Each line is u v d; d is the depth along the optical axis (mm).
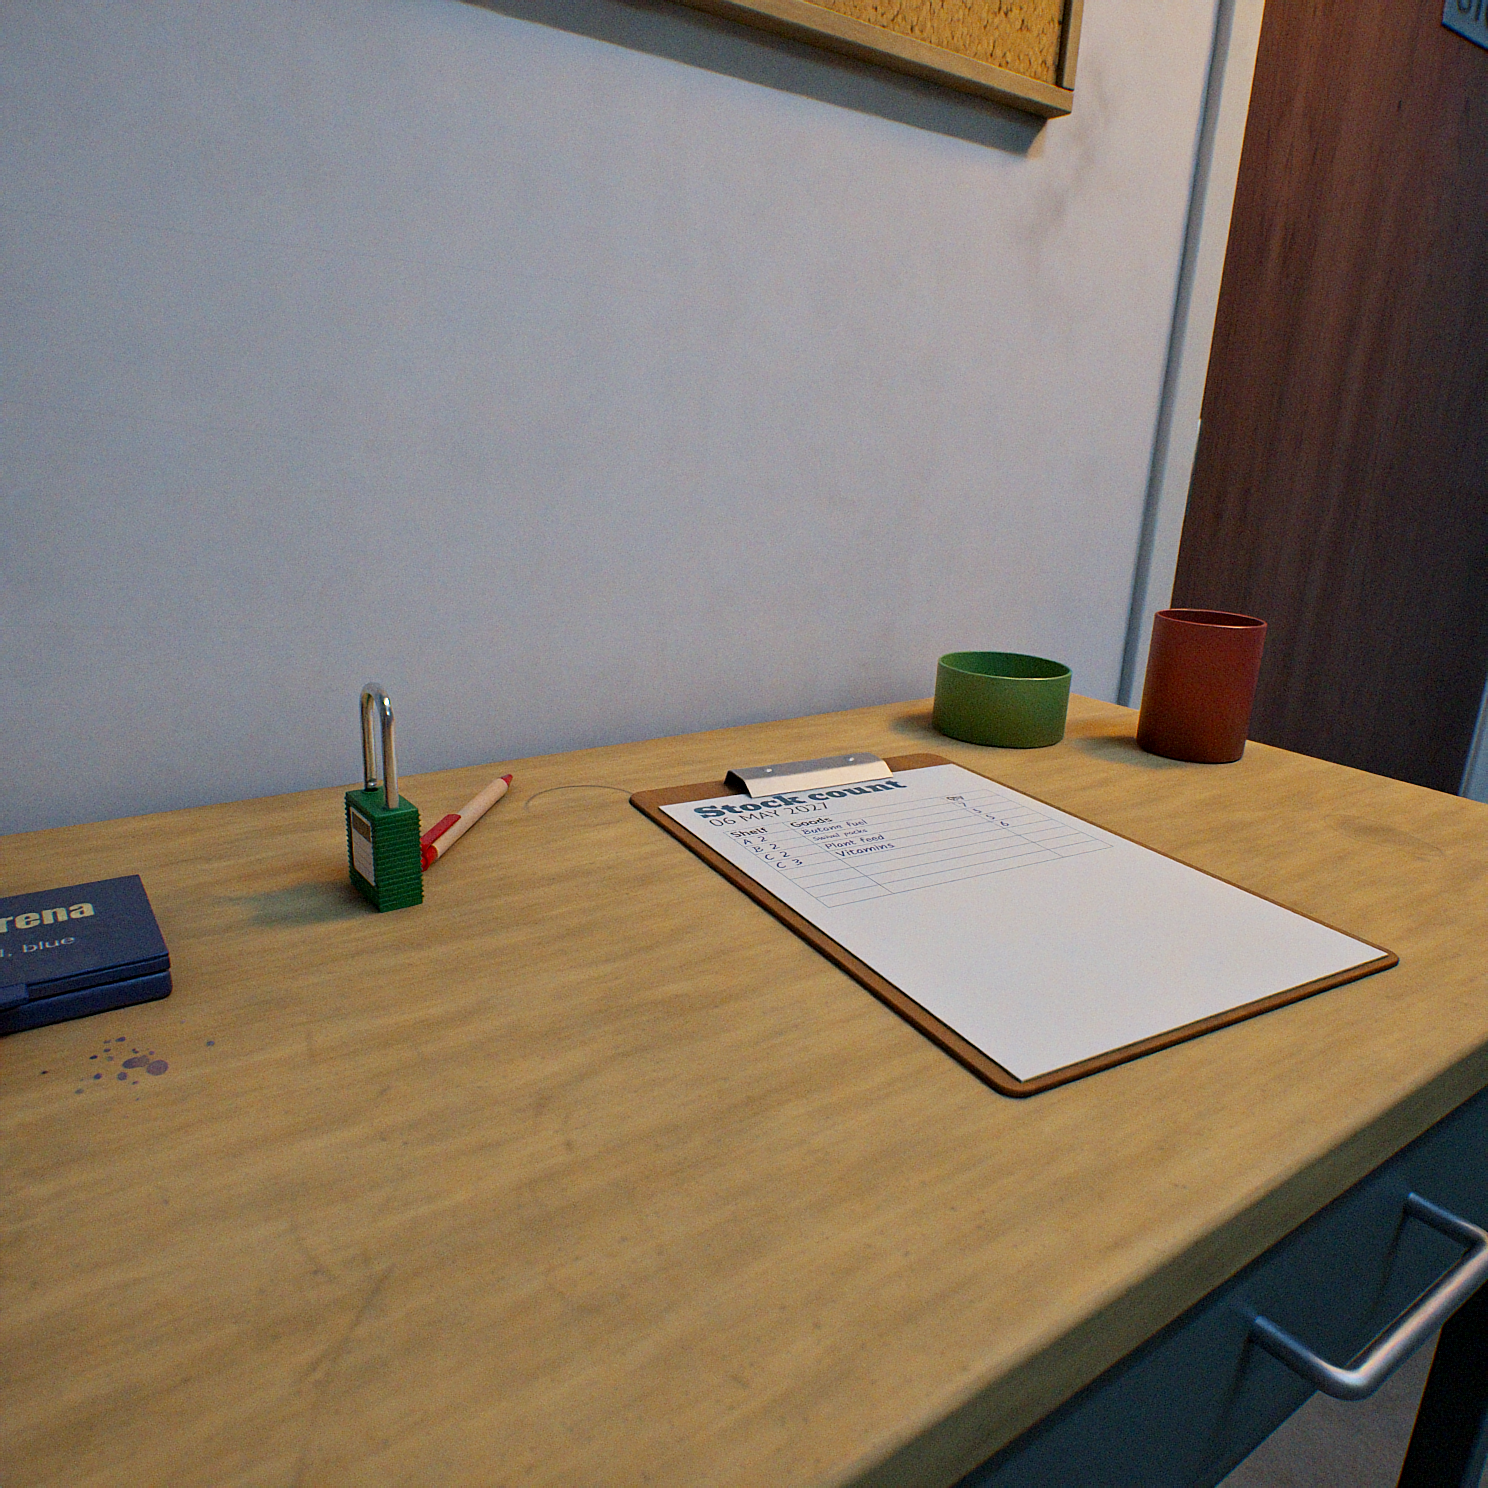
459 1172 302
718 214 676
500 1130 321
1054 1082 353
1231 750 729
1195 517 1066
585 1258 273
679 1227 285
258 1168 300
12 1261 264
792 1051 369
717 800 601
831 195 721
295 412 563
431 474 613
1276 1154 326
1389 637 1387
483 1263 270
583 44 601
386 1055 356
